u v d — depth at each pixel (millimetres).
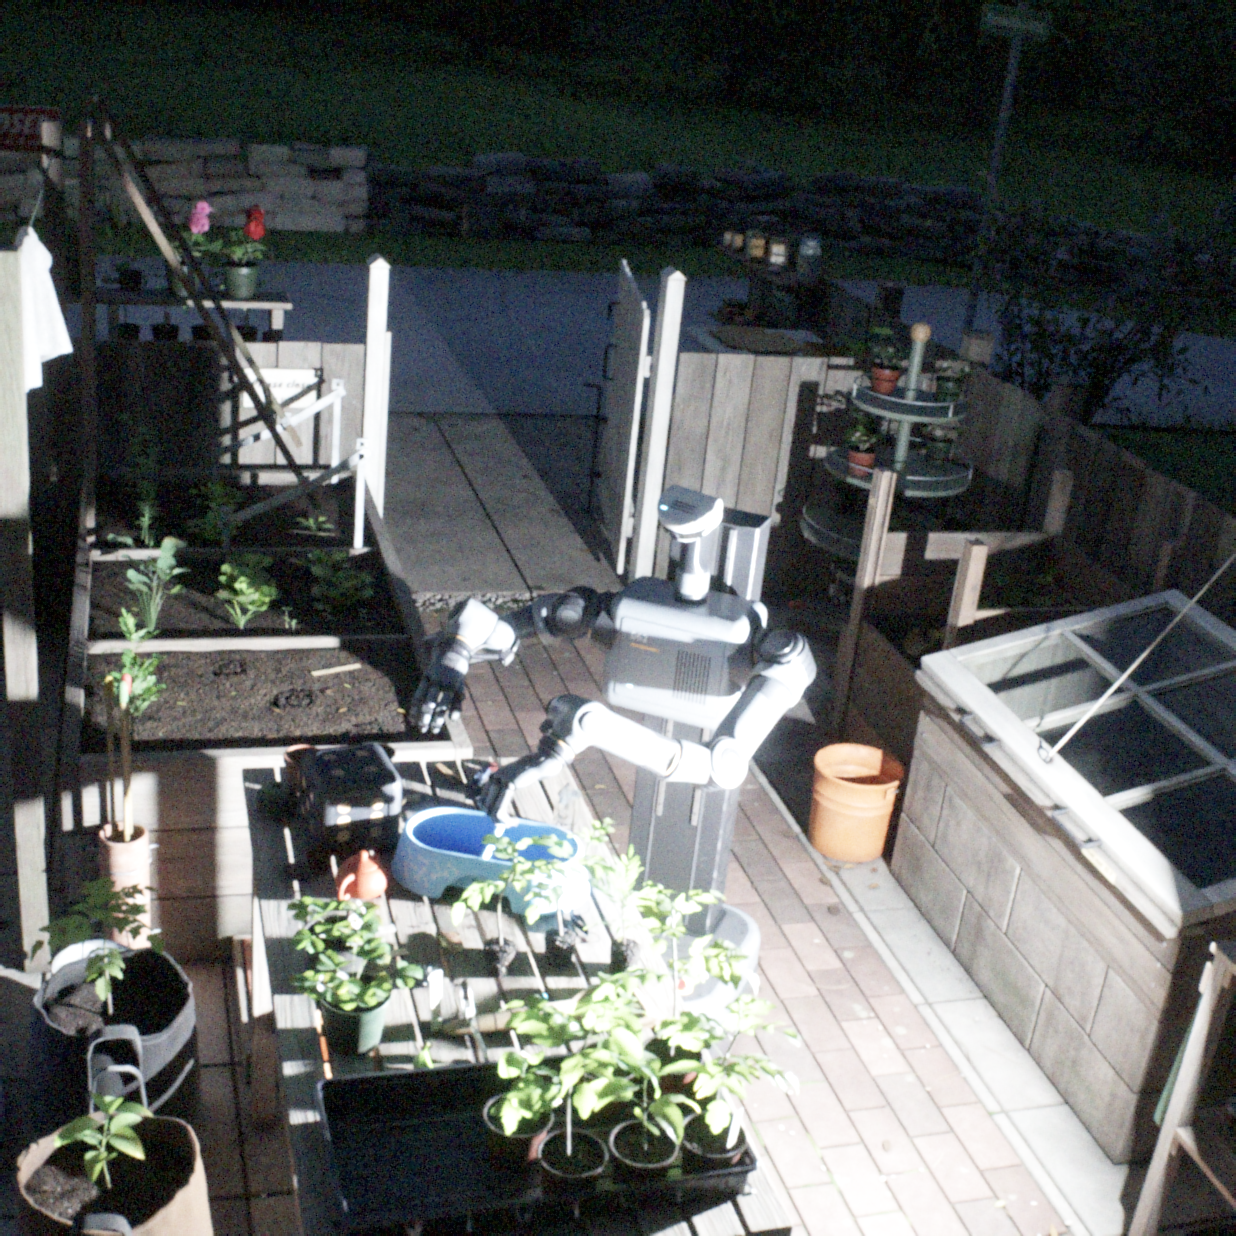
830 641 5896
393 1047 2340
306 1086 2242
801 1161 3356
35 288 3772
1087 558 4925
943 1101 3577
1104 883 3449
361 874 2664
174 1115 3038
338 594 4502
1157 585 4559
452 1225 1991
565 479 7360
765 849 4521
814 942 4118
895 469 5587
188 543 4830
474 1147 2162
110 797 3489
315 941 2390
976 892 3992
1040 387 6951
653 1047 2284
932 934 4200
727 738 3000
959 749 4077
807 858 4498
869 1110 3527
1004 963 3862
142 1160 2714
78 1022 3023
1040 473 5631
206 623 4319
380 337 5454
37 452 5291
